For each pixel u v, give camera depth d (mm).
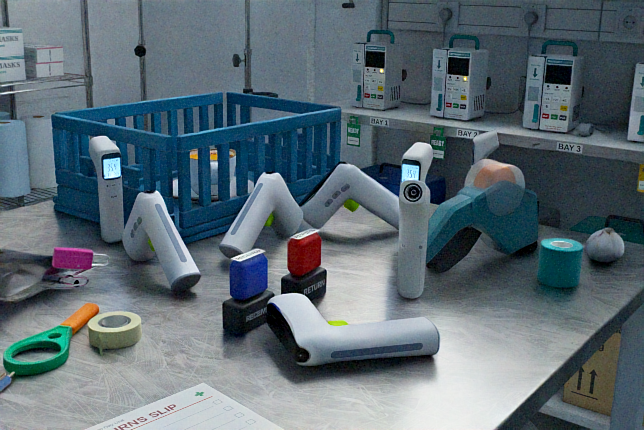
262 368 810
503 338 890
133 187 1195
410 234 973
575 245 1049
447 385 783
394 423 714
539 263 1058
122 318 878
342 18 3048
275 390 767
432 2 2759
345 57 3077
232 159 1351
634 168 2527
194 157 1372
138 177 1187
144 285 1022
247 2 2857
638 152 2070
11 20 3165
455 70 2431
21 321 909
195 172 1339
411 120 2461
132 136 1172
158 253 1013
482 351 857
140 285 1022
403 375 802
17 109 3255
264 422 710
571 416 2345
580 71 2286
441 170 2934
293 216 1207
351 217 1333
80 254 1005
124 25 3608
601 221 2418
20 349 829
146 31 3689
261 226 1134
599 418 2318
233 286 878
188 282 993
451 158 2900
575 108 2305
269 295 911
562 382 839
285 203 1183
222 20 3404
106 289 1006
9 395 749
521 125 2411
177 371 801
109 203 1158
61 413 720
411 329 827
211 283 1033
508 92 2720
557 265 1034
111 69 3593
